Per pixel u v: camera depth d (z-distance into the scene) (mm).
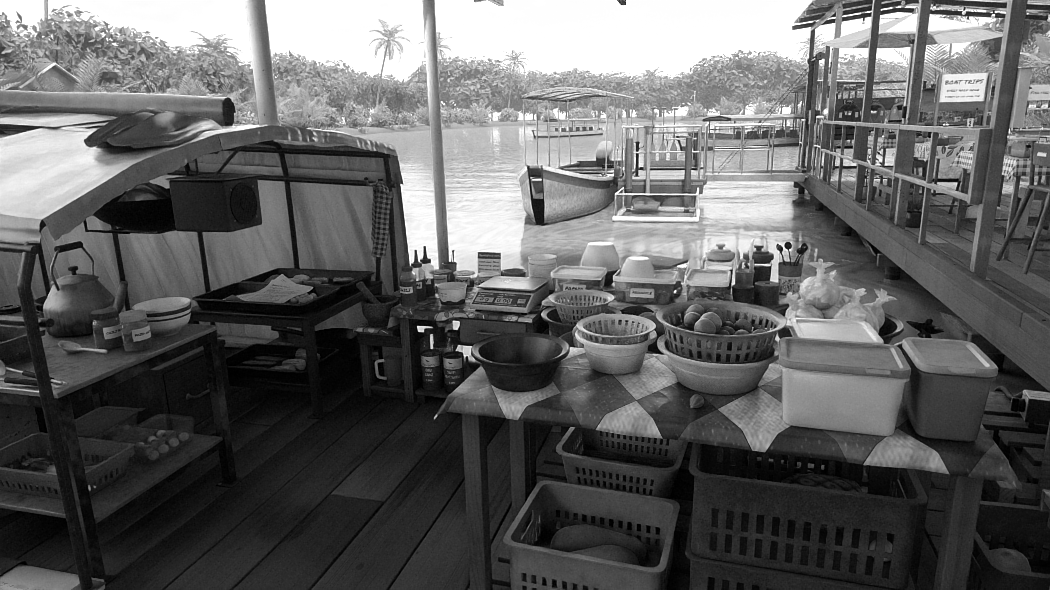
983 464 1114
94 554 1684
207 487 2157
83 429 2023
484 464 1471
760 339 1329
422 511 1997
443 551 1808
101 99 2278
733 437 1234
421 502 2044
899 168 6338
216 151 1907
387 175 3013
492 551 1804
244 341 3444
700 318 1435
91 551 1675
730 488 1325
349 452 2365
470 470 1462
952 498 1173
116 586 1701
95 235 3640
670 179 11610
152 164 1693
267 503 2058
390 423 2585
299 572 1736
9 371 1711
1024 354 3588
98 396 2220
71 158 1751
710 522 1355
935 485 2069
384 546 1837
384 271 3225
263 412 2711
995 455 1120
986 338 4082
